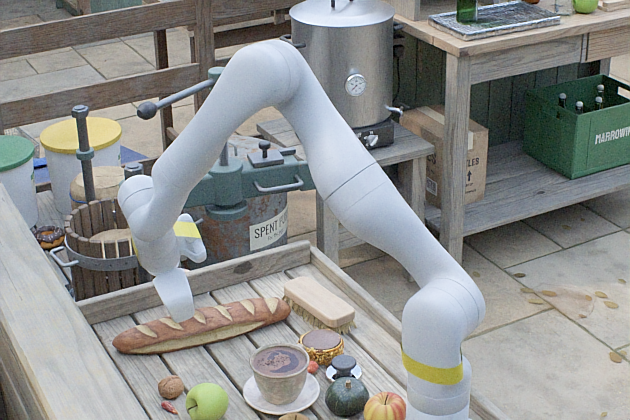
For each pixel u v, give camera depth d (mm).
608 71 4317
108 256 2298
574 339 3362
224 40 4029
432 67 3967
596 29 3500
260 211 3263
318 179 1463
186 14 3557
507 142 4311
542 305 3549
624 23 3553
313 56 3300
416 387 1481
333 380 1783
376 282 3709
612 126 3934
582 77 4370
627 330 3401
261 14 4025
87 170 2500
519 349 3324
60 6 6905
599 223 4064
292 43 3286
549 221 4087
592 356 3276
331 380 1785
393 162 3412
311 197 4316
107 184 2926
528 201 3801
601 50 3585
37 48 3351
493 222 3662
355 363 1790
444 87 4035
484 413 1683
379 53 3312
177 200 1595
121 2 6464
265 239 3323
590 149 3926
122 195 1628
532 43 3433
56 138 3178
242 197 2221
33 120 3445
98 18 3410
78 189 2927
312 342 1850
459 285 1442
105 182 2937
